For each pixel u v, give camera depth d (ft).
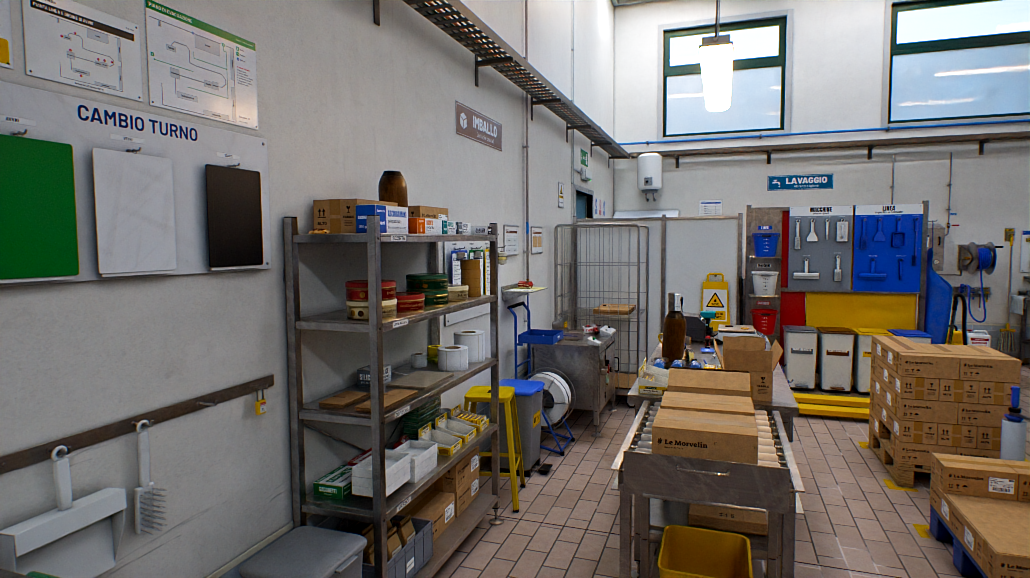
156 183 5.523
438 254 10.933
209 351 6.269
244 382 6.736
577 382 15.675
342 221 7.539
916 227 19.613
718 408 6.525
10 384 4.519
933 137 23.839
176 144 5.809
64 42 4.842
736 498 5.608
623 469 5.944
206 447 6.252
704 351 11.854
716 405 6.643
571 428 16.187
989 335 23.642
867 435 15.454
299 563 6.233
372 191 9.130
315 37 7.809
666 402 6.779
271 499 7.171
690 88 27.722
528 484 12.495
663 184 28.140
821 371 19.878
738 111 27.116
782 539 5.944
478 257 12.709
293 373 7.333
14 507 4.558
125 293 5.378
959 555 9.077
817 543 10.002
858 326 20.618
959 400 11.826
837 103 25.579
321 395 8.039
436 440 9.578
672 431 5.866
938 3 24.345
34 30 4.631
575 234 20.666
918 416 12.074
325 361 8.109
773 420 7.825
